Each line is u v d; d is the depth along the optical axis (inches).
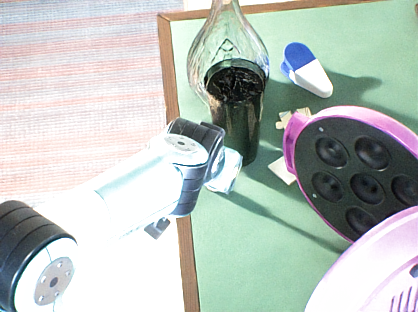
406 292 57.20
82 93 115.04
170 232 104.01
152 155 53.43
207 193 69.64
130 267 101.78
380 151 61.32
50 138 111.44
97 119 112.76
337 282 55.58
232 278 65.68
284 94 74.52
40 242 46.73
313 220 68.04
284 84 75.08
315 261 66.19
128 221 51.22
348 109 61.26
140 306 99.17
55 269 47.45
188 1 123.21
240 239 67.38
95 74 116.63
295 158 65.42
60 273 47.88
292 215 68.33
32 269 46.53
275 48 77.19
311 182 65.74
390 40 77.21
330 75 75.41
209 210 68.82
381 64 75.85
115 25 121.02
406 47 76.73
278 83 75.16
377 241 55.39
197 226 68.11
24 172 108.88
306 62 74.75
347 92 74.40
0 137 111.78
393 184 62.04
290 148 66.16
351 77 75.22
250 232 67.67
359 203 64.38
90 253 49.90
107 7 122.81
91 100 114.39
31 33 120.75
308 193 66.55
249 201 69.13
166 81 75.64
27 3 123.67
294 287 65.13
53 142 111.10
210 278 65.74
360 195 64.17
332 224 66.88
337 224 66.61
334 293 55.71
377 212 63.92
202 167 54.13
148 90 114.94
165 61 76.80
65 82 116.09
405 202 62.24
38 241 46.75
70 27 121.10
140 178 52.11
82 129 112.01
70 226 48.86
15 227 47.24
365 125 60.47
